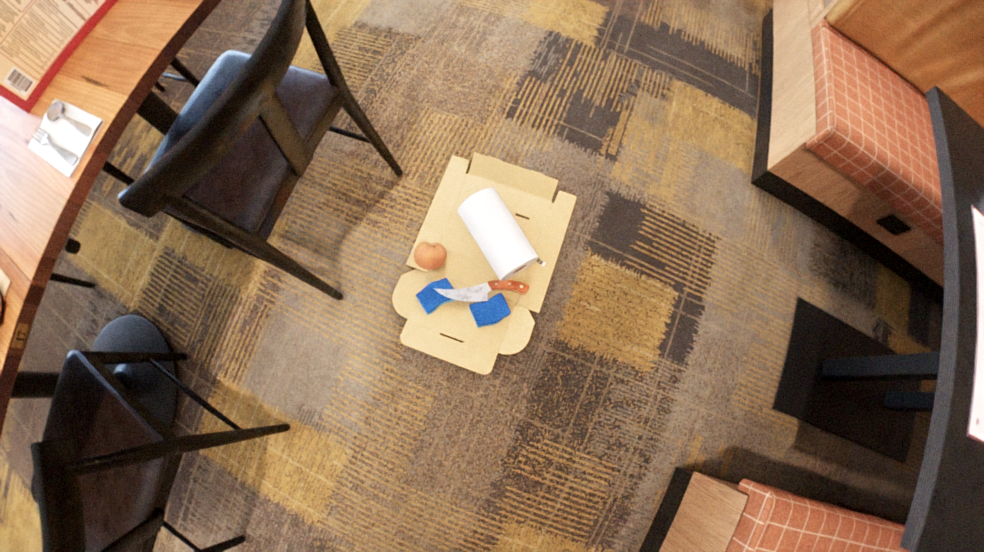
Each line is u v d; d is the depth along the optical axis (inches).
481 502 39.32
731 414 40.97
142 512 22.09
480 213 41.25
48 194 16.23
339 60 52.05
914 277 42.46
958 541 11.29
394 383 42.24
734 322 43.42
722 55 52.84
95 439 23.09
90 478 22.30
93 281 44.85
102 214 47.27
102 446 22.99
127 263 45.43
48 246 15.71
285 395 41.82
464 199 46.58
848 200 38.65
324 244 45.74
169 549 36.77
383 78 51.07
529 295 44.17
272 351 42.93
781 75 44.02
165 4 19.38
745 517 24.72
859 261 45.12
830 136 31.44
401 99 50.18
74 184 16.32
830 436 39.73
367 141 40.45
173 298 44.30
